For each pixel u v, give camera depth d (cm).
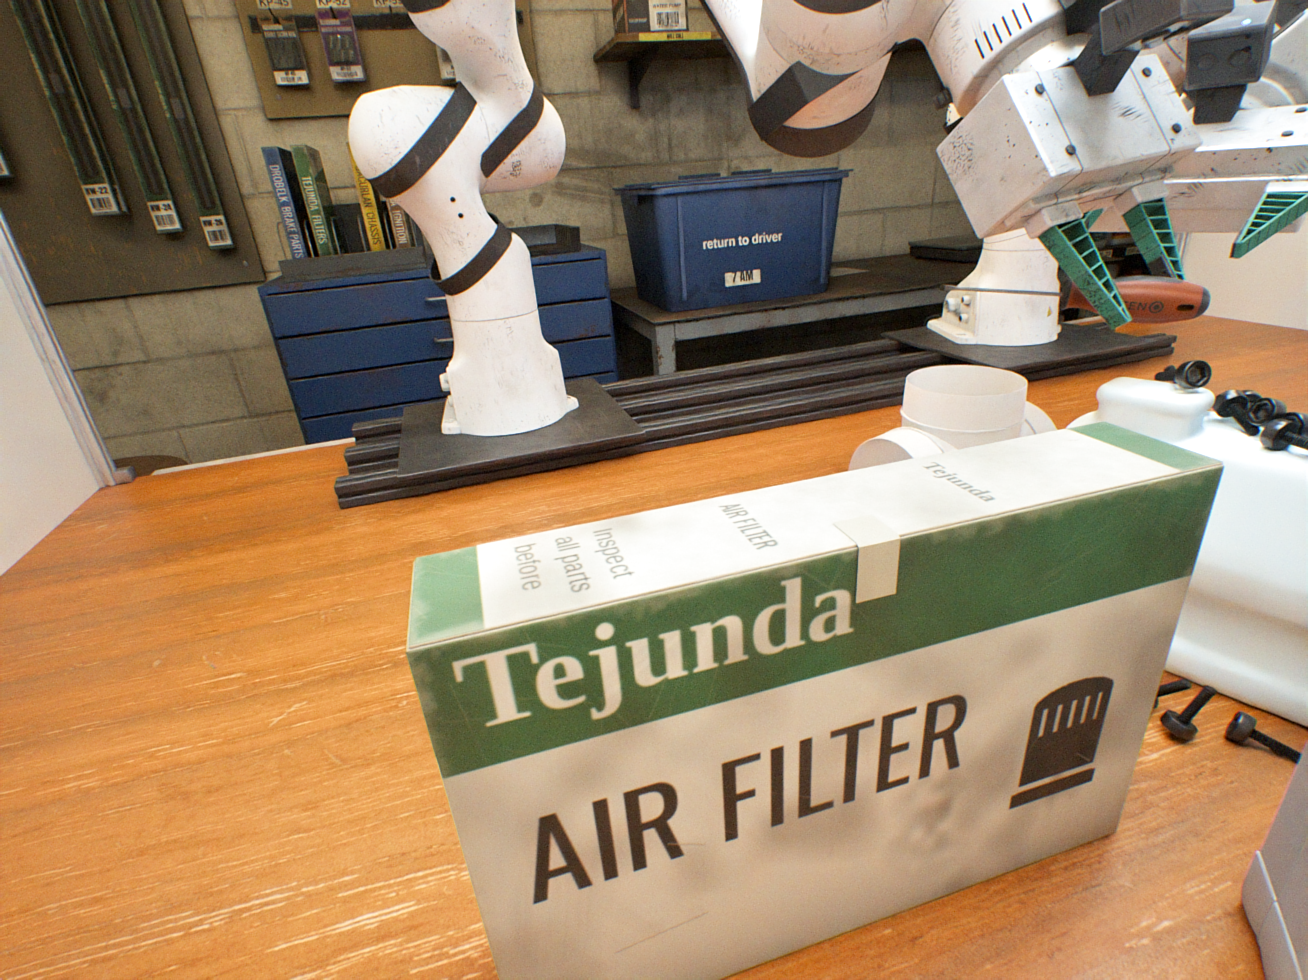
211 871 35.9
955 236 241.2
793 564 21.5
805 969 29.3
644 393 106.8
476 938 31.6
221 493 85.0
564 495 76.5
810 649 23.1
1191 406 39.3
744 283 177.7
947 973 28.7
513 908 23.8
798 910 28.8
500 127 74.8
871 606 23.2
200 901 34.4
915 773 27.4
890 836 28.6
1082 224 40.0
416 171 70.8
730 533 23.3
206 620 58.4
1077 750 30.1
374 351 167.8
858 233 245.4
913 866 30.0
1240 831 33.6
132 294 185.6
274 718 46.4
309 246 166.5
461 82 71.9
